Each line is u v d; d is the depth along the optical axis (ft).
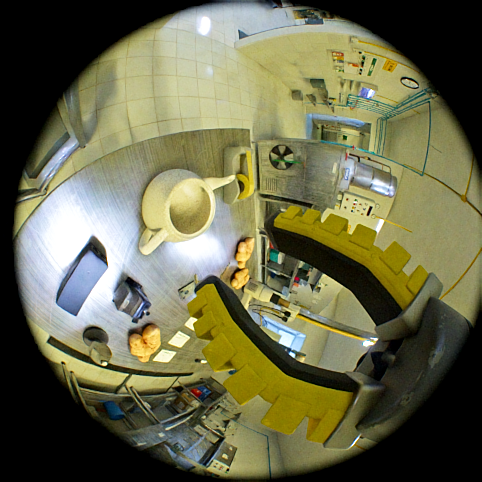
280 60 2.482
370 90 2.369
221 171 1.023
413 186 4.160
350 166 3.880
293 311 2.282
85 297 0.290
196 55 1.235
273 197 7.319
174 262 0.902
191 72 1.595
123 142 1.494
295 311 2.276
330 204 4.832
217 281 0.191
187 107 2.234
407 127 3.209
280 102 5.525
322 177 4.399
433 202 2.436
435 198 2.254
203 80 2.010
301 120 9.282
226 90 2.768
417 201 3.843
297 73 3.473
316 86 4.234
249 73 2.917
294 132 8.656
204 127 2.969
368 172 3.674
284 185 5.492
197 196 0.848
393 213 6.893
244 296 2.076
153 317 0.801
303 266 10.296
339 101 6.013
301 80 4.208
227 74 2.369
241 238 1.651
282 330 20.386
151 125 1.808
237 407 6.764
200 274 1.193
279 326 21.084
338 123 11.531
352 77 2.261
